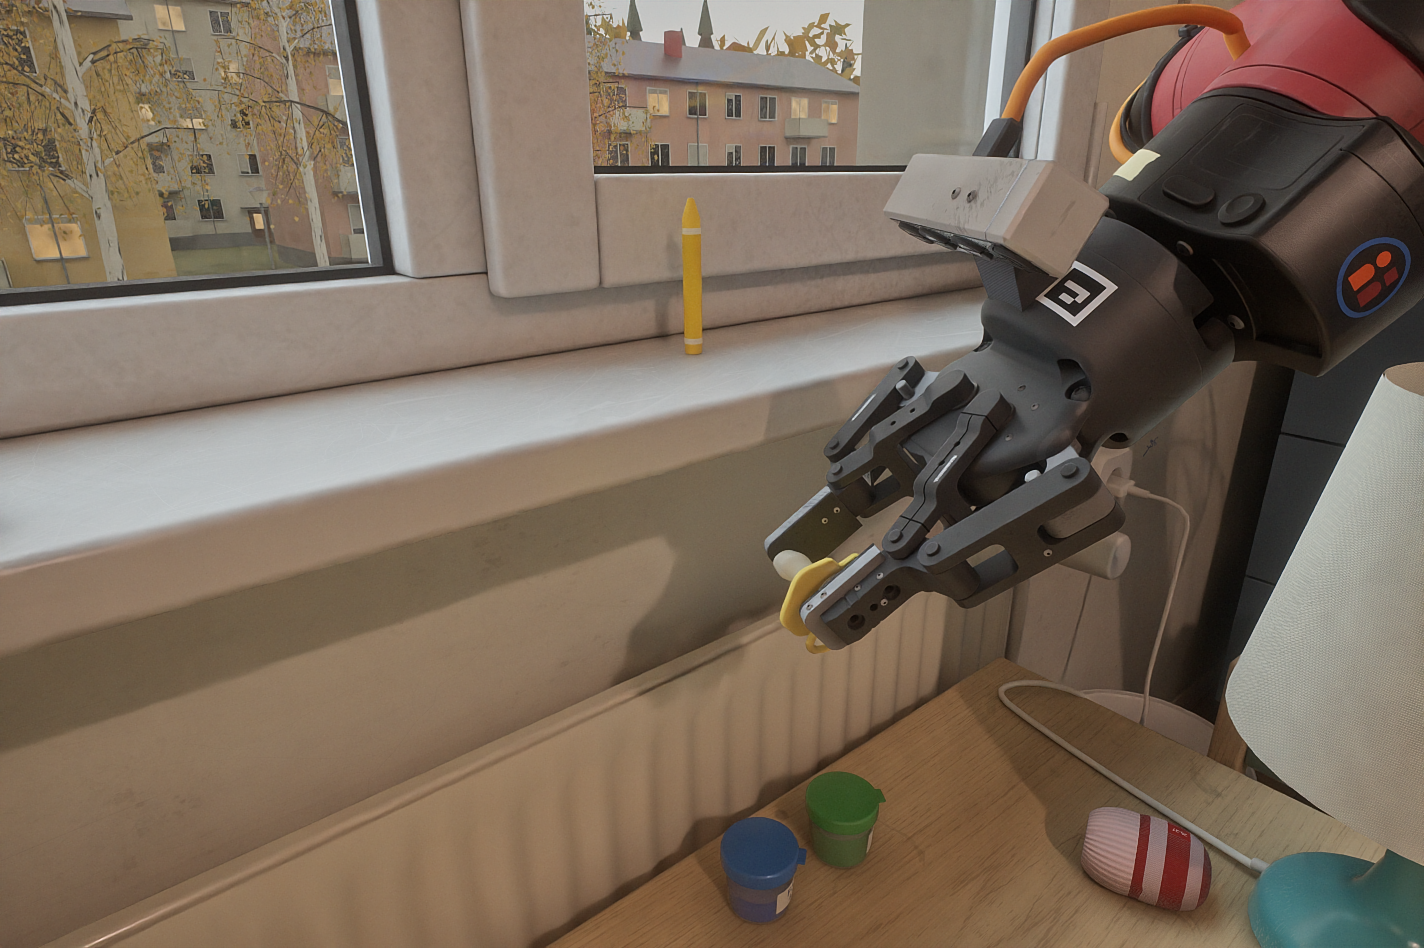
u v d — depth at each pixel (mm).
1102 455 918
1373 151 222
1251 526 1464
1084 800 577
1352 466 381
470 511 304
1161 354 258
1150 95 388
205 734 403
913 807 572
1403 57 240
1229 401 1218
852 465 324
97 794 380
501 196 405
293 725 431
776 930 480
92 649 363
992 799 579
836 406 423
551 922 511
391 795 424
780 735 610
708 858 532
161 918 360
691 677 529
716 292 536
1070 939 473
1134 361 258
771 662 578
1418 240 225
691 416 362
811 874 519
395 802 421
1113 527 243
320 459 298
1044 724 657
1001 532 245
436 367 429
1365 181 222
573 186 428
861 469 320
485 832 459
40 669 352
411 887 438
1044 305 268
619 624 559
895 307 625
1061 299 265
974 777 600
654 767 537
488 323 441
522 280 424
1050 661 1048
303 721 434
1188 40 389
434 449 308
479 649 492
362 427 336
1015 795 582
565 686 543
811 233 547
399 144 389
